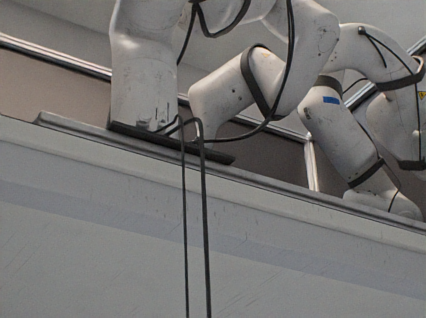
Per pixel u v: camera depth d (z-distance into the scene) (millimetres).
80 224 1107
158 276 1255
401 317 1440
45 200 952
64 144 962
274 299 1349
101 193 969
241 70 1424
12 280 1245
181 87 3716
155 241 1158
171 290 1301
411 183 2037
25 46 2043
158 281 1270
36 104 2002
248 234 1061
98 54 3538
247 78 1418
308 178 2388
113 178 989
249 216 1077
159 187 1020
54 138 958
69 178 955
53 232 1122
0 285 1258
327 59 1411
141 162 1010
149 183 1014
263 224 1083
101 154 983
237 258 1215
